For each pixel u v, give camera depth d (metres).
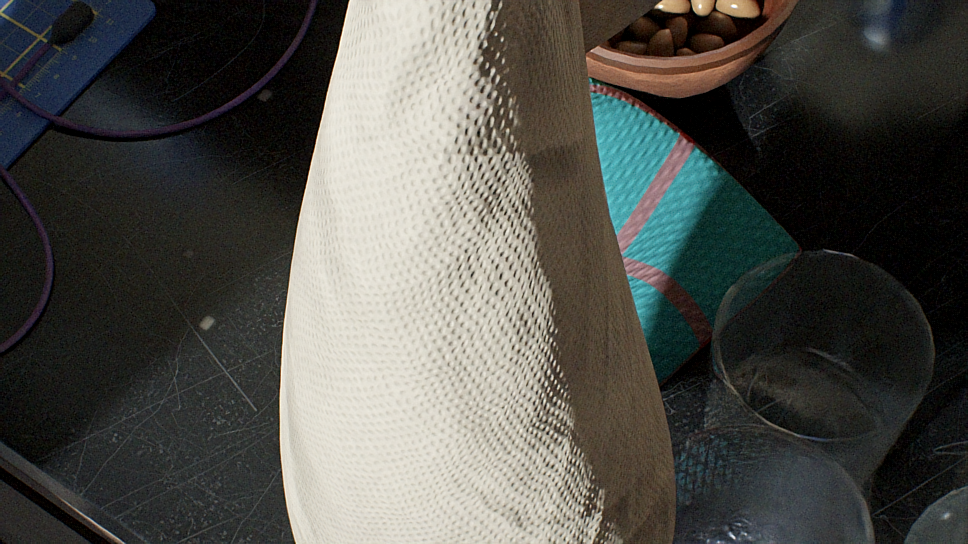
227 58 0.871
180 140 0.849
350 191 0.374
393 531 0.457
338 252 0.390
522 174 0.377
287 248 0.822
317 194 0.389
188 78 0.866
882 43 0.872
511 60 0.353
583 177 0.413
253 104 0.859
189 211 0.831
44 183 0.839
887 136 0.847
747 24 0.855
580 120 0.406
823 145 0.845
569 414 0.440
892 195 0.832
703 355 0.794
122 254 0.821
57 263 0.819
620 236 0.805
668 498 0.518
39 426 0.781
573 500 0.461
